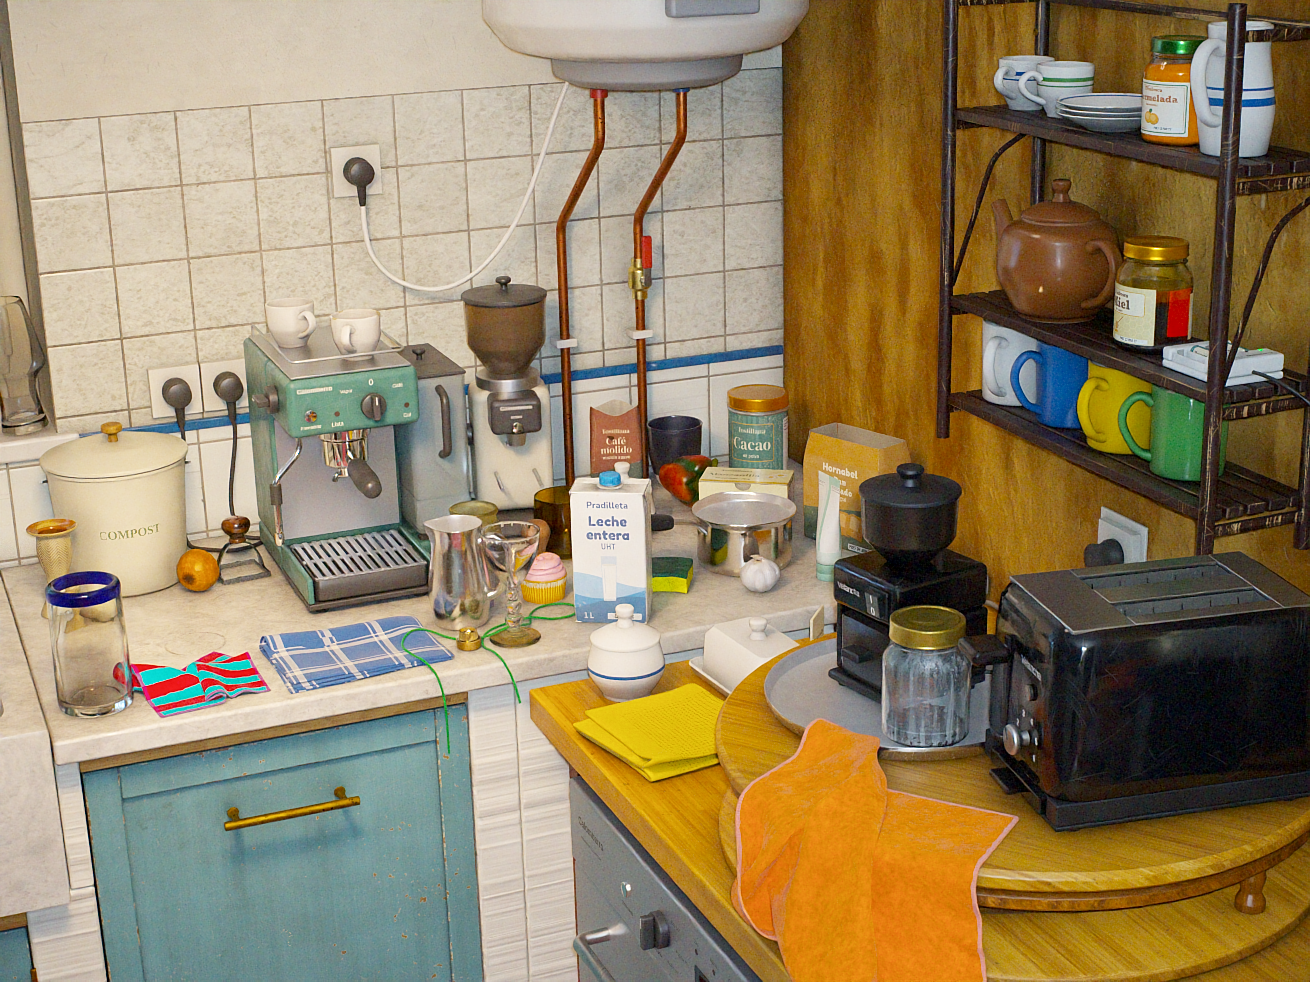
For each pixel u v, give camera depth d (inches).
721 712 78.62
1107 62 87.33
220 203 106.11
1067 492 95.20
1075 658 66.03
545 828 98.06
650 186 111.49
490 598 97.17
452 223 111.49
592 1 95.21
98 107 102.40
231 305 107.88
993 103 96.34
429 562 101.05
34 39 100.23
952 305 92.37
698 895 75.75
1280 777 69.10
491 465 110.19
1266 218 79.02
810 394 119.49
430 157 109.93
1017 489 99.35
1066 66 87.16
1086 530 94.14
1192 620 66.87
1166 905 71.05
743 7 95.67
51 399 106.09
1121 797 67.87
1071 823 67.69
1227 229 72.95
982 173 98.18
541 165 108.27
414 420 99.61
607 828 87.58
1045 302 86.07
